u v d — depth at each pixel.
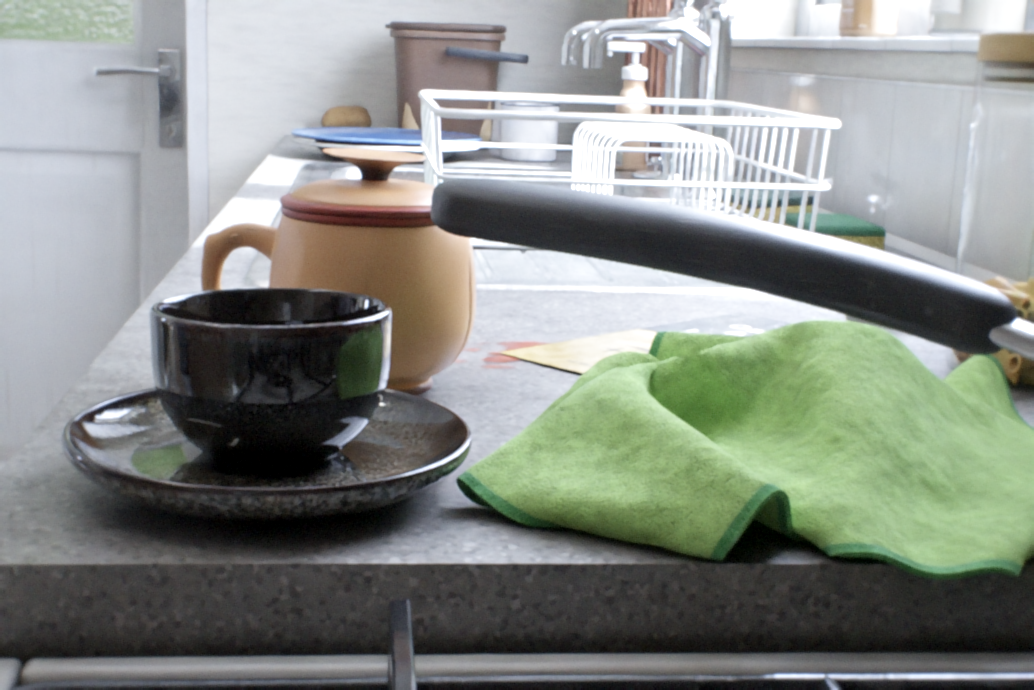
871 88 1.372
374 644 0.471
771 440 0.555
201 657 0.457
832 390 0.547
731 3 1.923
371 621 0.469
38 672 0.445
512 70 2.457
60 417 0.625
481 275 1.071
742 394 0.571
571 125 2.486
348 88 2.437
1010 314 0.359
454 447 0.536
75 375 2.734
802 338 0.581
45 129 2.631
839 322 0.580
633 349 0.801
